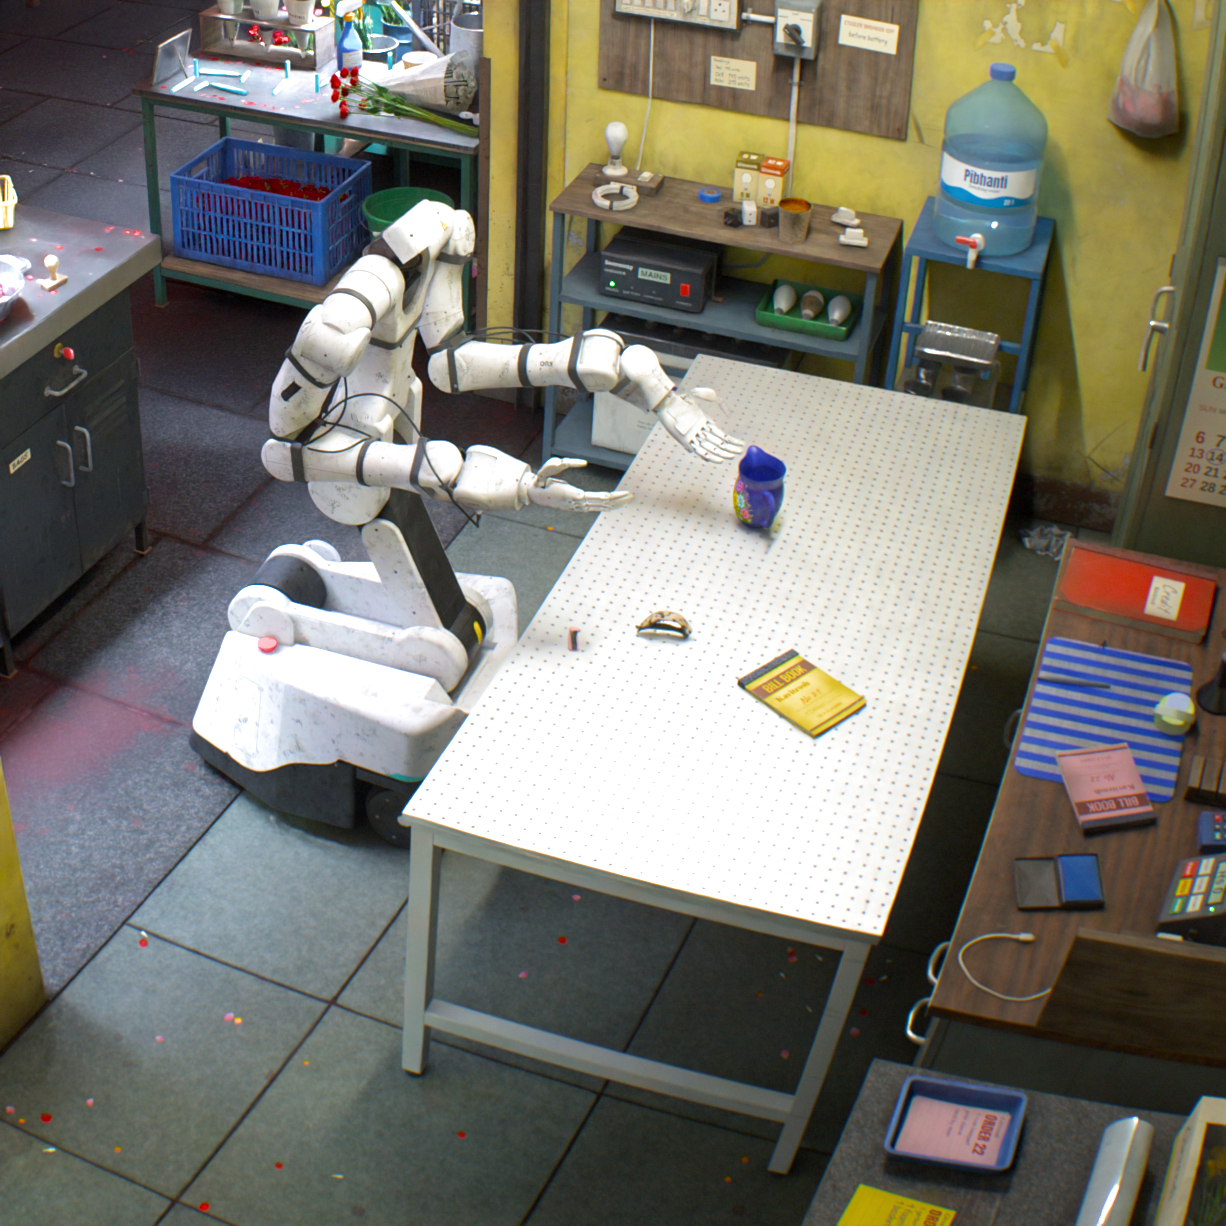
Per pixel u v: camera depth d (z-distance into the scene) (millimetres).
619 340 3248
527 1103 2769
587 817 2521
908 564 3039
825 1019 2332
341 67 5469
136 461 4325
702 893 2342
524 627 4103
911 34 4035
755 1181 2524
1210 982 1779
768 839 2430
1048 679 2623
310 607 3517
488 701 2800
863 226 4206
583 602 3031
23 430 3874
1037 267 3771
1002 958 2082
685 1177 2559
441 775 2639
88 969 3148
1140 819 2266
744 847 2421
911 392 4070
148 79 5493
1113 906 2127
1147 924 2077
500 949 3143
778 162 4307
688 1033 2882
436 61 5063
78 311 3963
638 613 2988
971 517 3153
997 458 3332
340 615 3487
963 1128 1767
